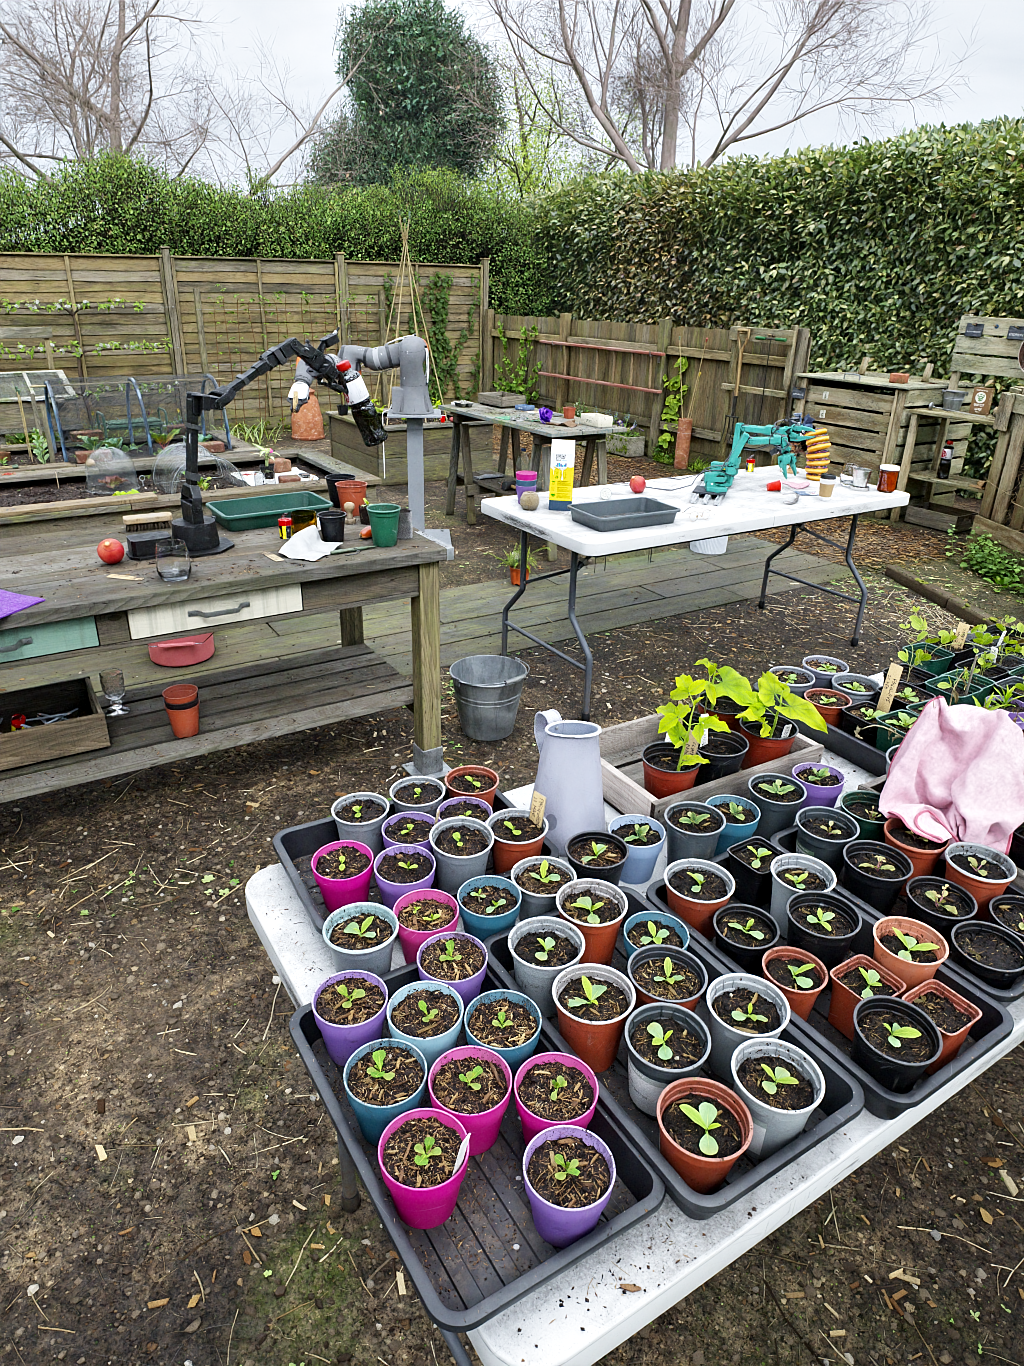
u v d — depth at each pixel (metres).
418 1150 0.761
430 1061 0.898
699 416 7.970
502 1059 0.852
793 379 6.879
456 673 3.196
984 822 1.162
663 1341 1.341
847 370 7.942
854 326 7.939
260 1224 1.501
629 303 10.224
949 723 1.231
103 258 8.277
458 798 1.292
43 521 3.612
